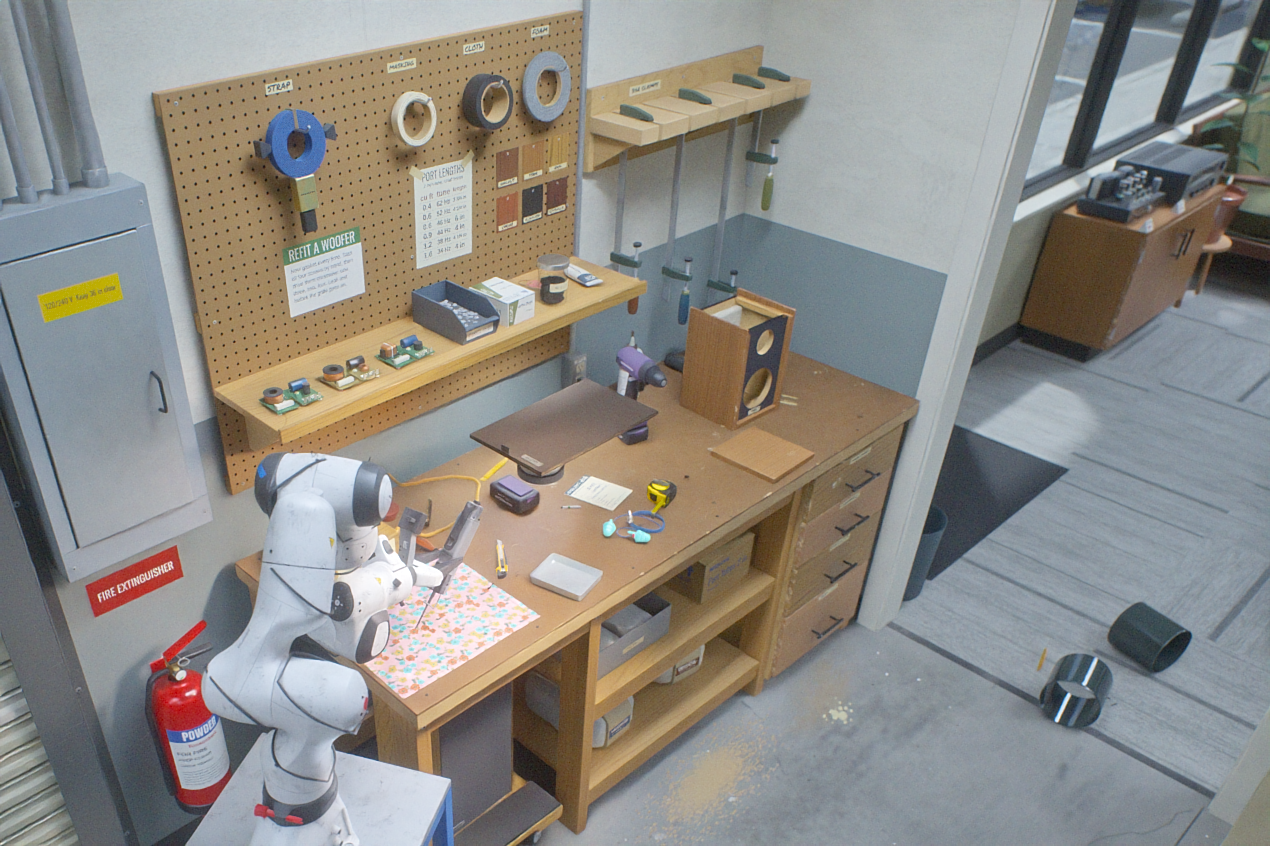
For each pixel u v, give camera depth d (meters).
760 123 3.010
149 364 2.034
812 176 3.072
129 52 1.854
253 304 2.222
